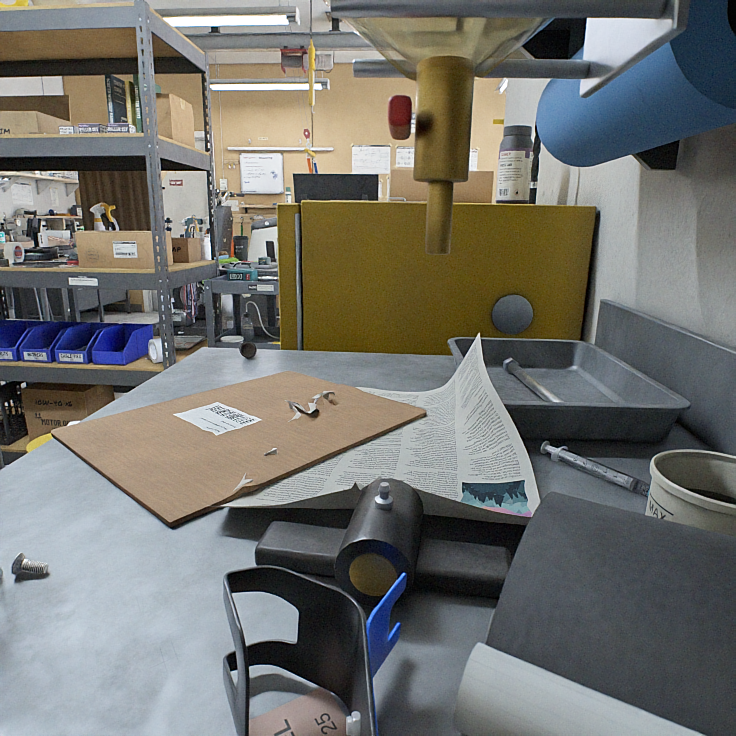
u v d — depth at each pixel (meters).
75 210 5.867
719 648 0.096
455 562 0.274
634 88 0.311
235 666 0.215
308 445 0.437
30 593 0.263
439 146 0.149
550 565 0.116
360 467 0.409
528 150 0.936
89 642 0.233
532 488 0.370
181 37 2.074
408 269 0.826
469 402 0.473
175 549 0.303
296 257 0.834
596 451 0.446
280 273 0.844
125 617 0.249
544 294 0.821
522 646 0.104
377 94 5.524
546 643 0.104
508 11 0.121
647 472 0.409
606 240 0.756
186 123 2.271
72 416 2.294
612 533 0.124
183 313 4.513
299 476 0.392
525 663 0.096
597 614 0.105
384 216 0.807
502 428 0.426
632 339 0.623
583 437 0.461
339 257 0.828
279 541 0.289
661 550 0.118
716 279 0.482
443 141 0.148
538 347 0.695
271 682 0.215
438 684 0.216
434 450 0.442
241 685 0.174
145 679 0.215
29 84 5.200
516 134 0.931
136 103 2.134
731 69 0.261
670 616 0.102
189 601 0.261
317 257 0.831
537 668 0.095
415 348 0.859
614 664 0.098
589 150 0.447
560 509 0.135
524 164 0.939
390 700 0.208
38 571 0.275
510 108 1.519
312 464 0.410
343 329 0.859
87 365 2.153
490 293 0.827
